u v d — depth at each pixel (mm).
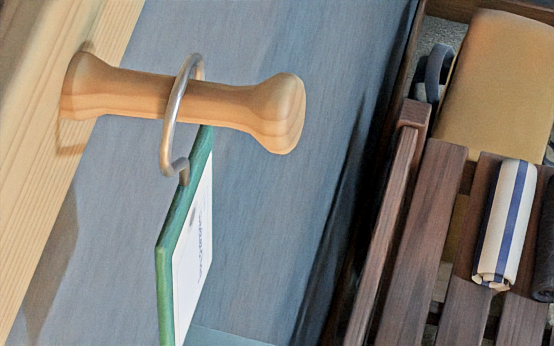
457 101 2101
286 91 476
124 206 720
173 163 507
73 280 656
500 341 1787
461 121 2080
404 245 1851
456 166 1914
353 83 1756
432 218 1873
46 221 515
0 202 458
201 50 814
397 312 1802
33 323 608
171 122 482
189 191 534
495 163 1919
